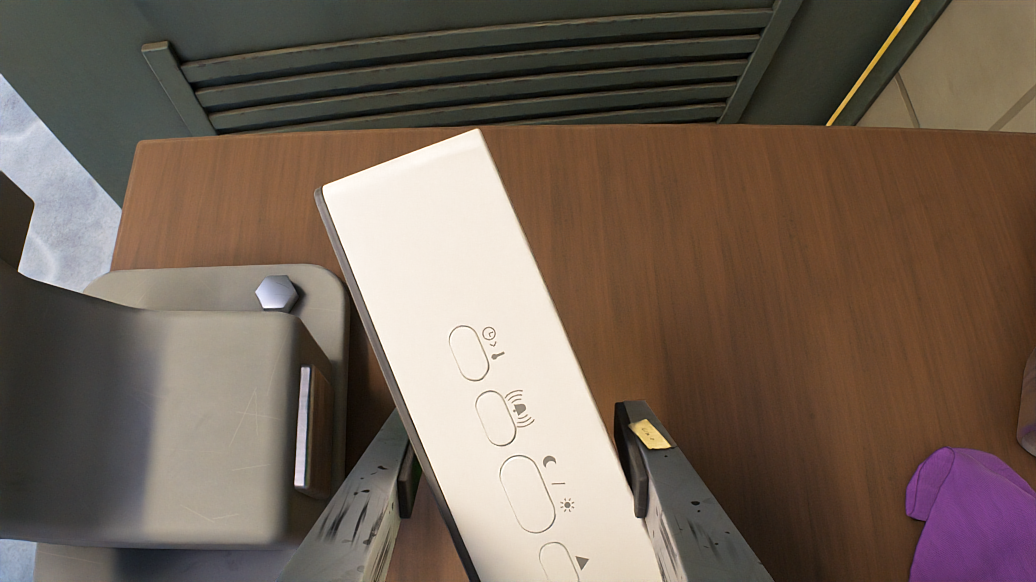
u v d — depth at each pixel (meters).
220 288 0.292
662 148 0.346
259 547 0.220
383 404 0.288
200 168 0.333
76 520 0.185
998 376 0.302
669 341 0.304
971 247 0.331
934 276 0.323
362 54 0.584
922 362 0.304
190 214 0.322
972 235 0.334
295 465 0.216
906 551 0.269
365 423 0.285
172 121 0.629
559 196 0.333
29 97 0.557
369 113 0.672
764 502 0.277
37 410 0.185
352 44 0.571
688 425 0.289
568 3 0.575
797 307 0.313
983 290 0.321
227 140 0.340
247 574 0.245
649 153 0.345
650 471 0.119
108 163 0.667
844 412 0.293
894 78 0.675
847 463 0.284
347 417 0.286
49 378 0.190
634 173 0.340
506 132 0.347
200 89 0.591
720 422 0.290
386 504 0.110
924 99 0.628
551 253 0.320
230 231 0.319
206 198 0.326
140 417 0.208
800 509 0.276
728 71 0.683
